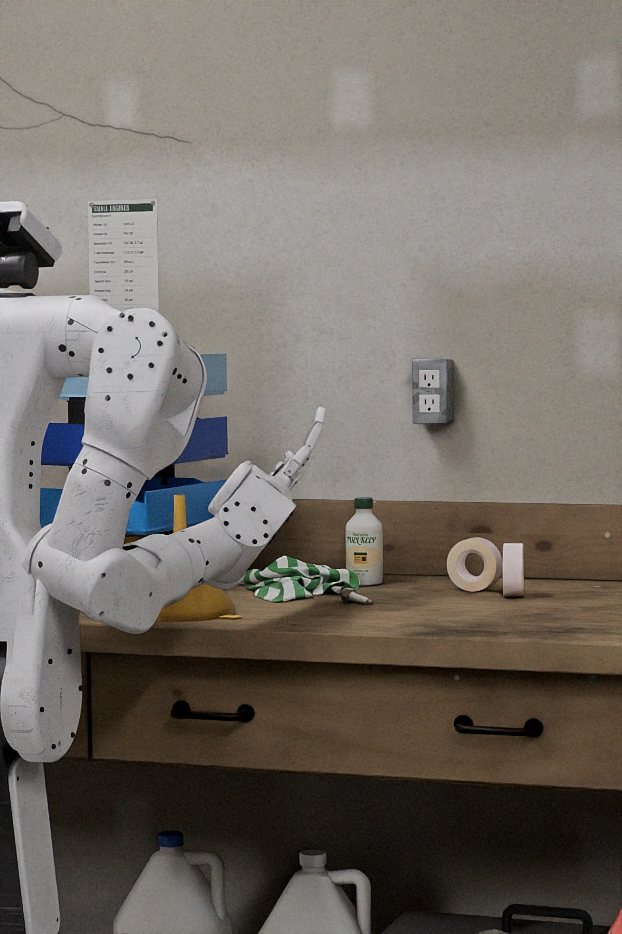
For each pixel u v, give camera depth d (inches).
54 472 145.70
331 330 138.70
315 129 138.08
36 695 101.70
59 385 106.51
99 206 143.20
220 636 114.61
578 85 132.48
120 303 143.21
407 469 137.72
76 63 143.07
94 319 102.88
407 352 137.18
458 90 134.91
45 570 102.20
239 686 116.54
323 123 137.88
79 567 101.07
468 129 134.88
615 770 110.24
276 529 112.70
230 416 141.34
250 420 140.91
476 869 138.14
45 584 102.51
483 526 135.21
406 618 117.76
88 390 101.13
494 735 112.16
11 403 103.66
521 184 134.05
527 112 133.61
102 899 146.81
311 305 139.01
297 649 113.26
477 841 137.98
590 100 132.31
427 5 135.16
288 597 125.21
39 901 107.40
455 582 129.06
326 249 138.42
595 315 133.15
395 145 136.47
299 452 118.12
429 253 136.25
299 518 139.09
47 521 128.77
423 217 136.21
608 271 132.70
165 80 141.13
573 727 110.78
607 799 135.07
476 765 112.59
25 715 101.59
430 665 110.99
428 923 126.02
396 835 139.71
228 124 139.95
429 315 136.54
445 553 136.12
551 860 136.51
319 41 137.58
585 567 133.31
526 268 134.33
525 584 131.76
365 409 138.34
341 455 139.08
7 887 105.86
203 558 108.01
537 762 111.52
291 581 126.98
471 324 135.71
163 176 141.65
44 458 128.56
